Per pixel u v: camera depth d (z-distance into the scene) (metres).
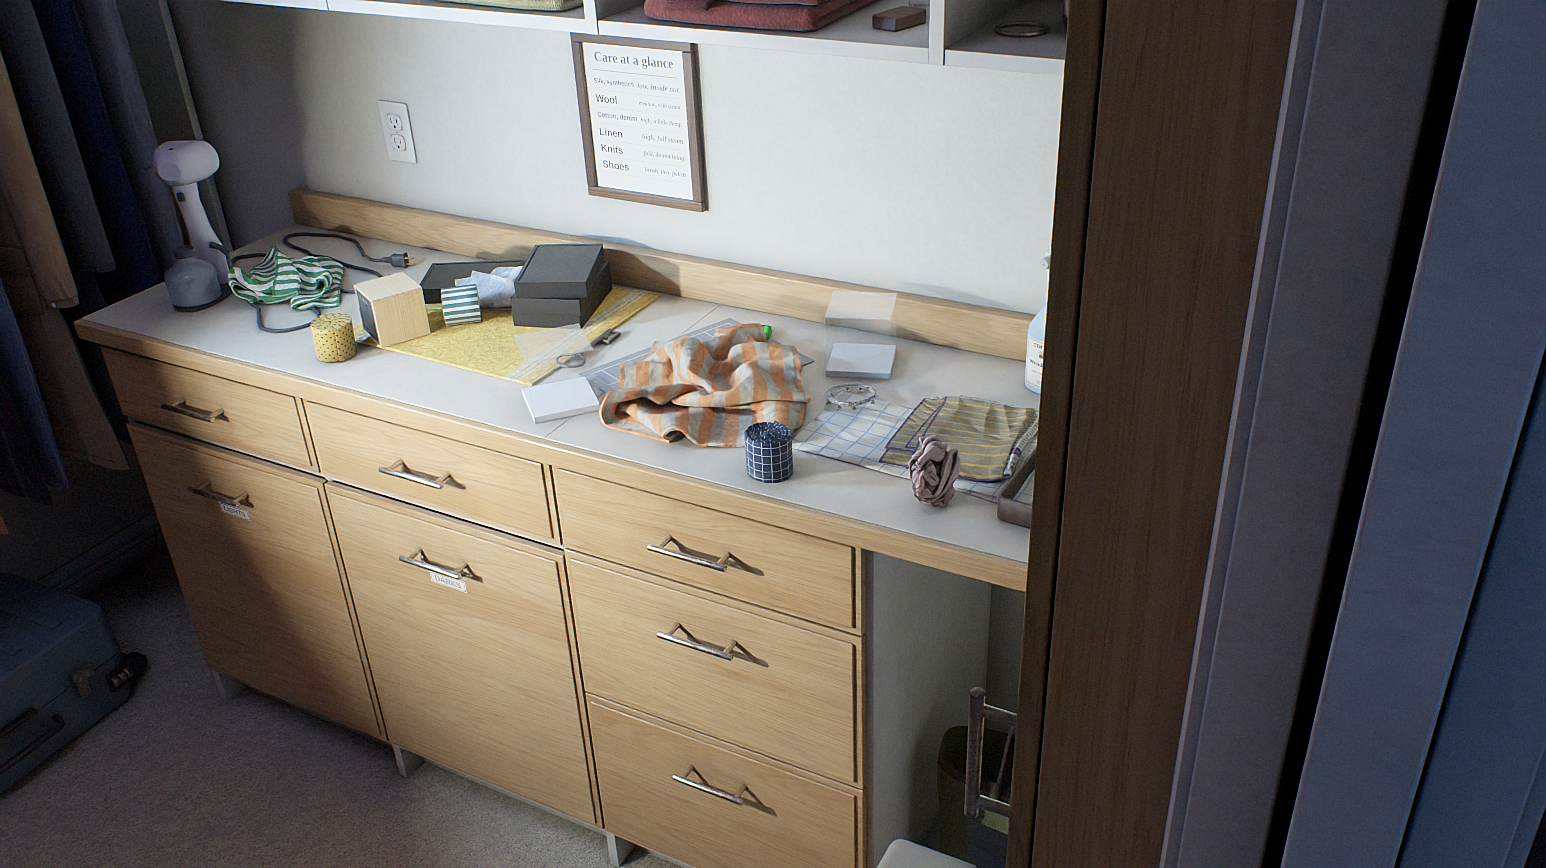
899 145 1.953
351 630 2.323
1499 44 0.315
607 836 2.269
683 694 1.957
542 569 1.980
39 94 2.198
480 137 2.344
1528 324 0.342
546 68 2.202
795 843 1.995
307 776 2.523
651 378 1.942
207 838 2.393
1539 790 0.494
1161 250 0.607
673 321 2.167
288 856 2.348
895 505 1.652
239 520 2.331
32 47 2.159
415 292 2.103
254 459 2.239
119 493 3.117
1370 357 0.444
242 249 2.537
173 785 2.515
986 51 1.505
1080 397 0.663
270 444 2.173
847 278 2.108
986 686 2.376
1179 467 0.655
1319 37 0.405
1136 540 0.687
